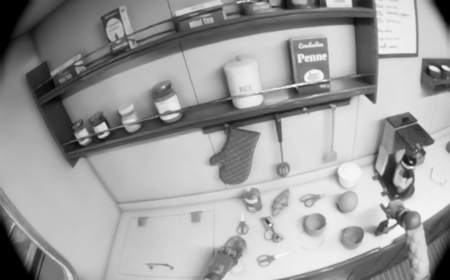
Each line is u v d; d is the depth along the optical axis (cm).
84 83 76.8
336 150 102.0
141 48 58.1
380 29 67.0
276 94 78.0
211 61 76.7
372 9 51.2
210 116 72.3
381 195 89.3
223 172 98.7
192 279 80.5
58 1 49.5
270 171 107.1
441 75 70.1
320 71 69.7
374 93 68.7
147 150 97.3
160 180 108.0
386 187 88.5
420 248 37.9
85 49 68.8
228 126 90.5
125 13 58.3
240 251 74.7
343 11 52.9
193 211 112.3
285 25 69.7
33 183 58.3
